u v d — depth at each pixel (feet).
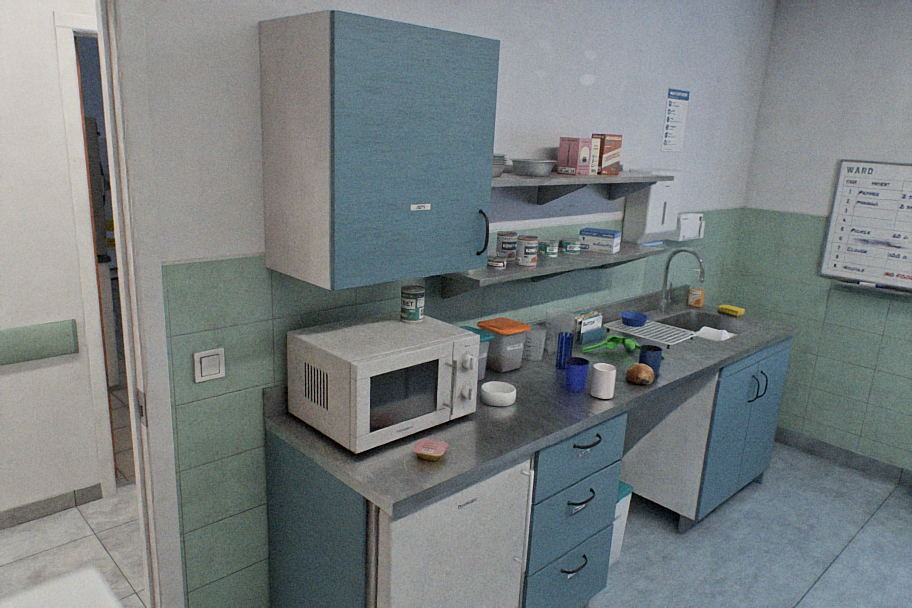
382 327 6.734
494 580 6.631
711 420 9.539
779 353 10.769
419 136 5.775
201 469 6.317
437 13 7.051
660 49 10.075
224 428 6.390
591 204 9.726
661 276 11.636
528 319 9.294
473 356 6.672
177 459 6.126
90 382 9.917
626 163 10.118
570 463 7.057
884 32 11.214
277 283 6.441
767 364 10.499
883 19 11.197
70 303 9.493
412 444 6.209
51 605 1.683
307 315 6.759
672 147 10.924
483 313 8.612
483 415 6.917
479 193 6.437
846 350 12.352
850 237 11.990
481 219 6.536
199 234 5.805
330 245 5.468
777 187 12.815
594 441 7.303
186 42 5.384
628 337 9.191
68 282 9.415
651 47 9.901
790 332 10.716
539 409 7.136
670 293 11.836
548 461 6.755
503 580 6.742
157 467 5.968
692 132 11.281
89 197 9.734
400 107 5.568
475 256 6.593
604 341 9.219
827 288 12.433
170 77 5.359
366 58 5.238
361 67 5.225
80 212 9.289
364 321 6.910
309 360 6.223
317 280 5.670
